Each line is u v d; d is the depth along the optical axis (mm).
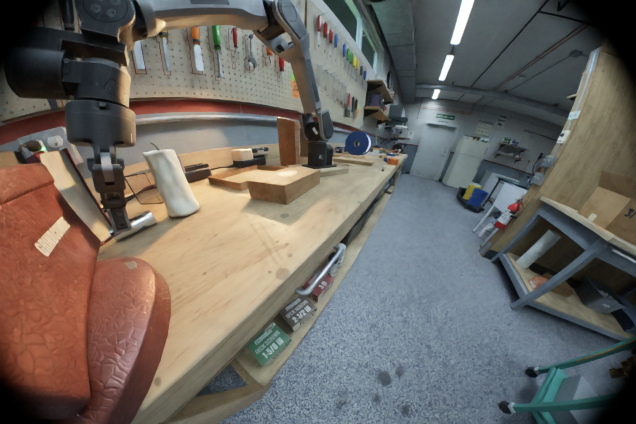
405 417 349
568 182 482
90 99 59
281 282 111
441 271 1093
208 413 136
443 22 738
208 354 63
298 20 151
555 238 565
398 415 362
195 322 75
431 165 4370
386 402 418
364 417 374
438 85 2195
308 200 251
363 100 1380
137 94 224
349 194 284
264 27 149
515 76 1024
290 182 225
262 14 122
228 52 338
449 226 1760
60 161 66
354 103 1244
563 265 650
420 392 429
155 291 74
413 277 1058
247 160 499
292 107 704
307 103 311
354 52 877
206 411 131
